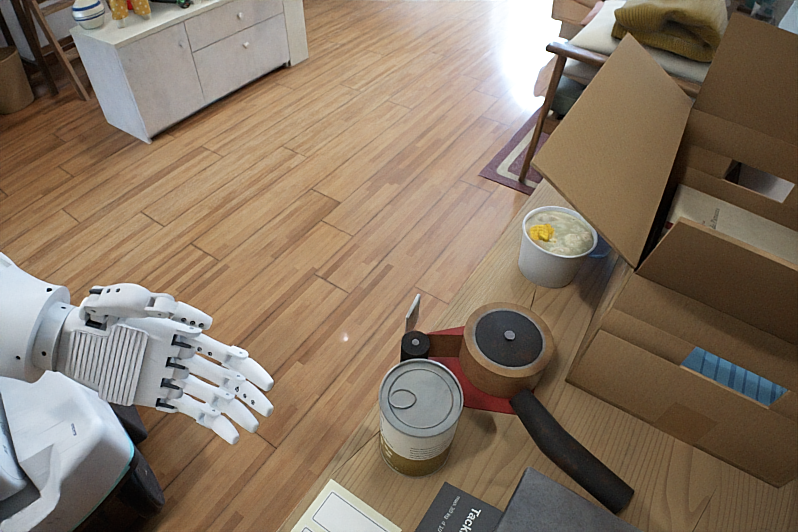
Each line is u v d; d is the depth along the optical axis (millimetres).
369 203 1824
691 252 306
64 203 1814
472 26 3056
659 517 439
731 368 482
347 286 1541
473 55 2743
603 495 424
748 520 431
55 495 770
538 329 530
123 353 348
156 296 324
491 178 1935
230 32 2172
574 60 1606
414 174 1952
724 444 458
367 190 1878
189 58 2051
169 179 1915
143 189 1871
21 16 2098
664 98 554
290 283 1547
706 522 433
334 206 1810
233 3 2109
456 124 2218
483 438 497
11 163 2009
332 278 1563
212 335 1406
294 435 1203
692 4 1312
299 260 1617
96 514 866
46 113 2307
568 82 1675
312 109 2297
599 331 462
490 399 525
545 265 605
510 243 696
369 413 515
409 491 460
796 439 398
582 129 437
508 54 2765
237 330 1419
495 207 1817
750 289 306
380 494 457
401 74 2560
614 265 668
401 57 2707
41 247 1646
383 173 1955
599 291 636
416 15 3174
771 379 378
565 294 631
